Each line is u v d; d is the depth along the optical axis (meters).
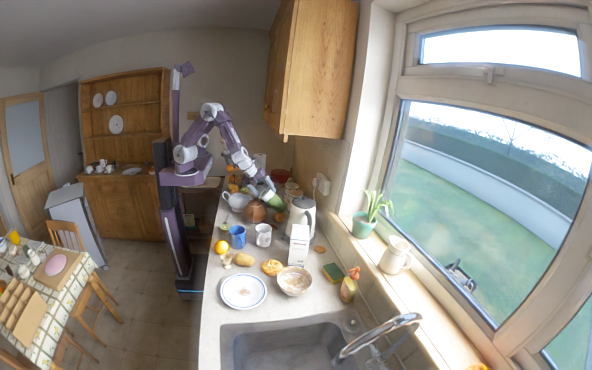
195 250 2.048
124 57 1.430
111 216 1.709
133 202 1.733
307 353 0.624
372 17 0.629
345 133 0.927
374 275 0.635
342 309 0.665
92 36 0.980
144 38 1.420
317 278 0.815
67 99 1.695
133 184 1.670
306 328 0.603
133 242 1.904
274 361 0.579
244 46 1.786
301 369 0.557
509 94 0.284
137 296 1.301
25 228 0.925
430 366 0.337
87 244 1.201
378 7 0.610
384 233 0.836
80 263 0.697
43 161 1.316
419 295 0.538
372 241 0.820
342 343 0.558
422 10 0.485
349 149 0.894
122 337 0.899
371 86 0.765
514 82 0.260
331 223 1.060
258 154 1.740
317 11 0.656
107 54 1.325
